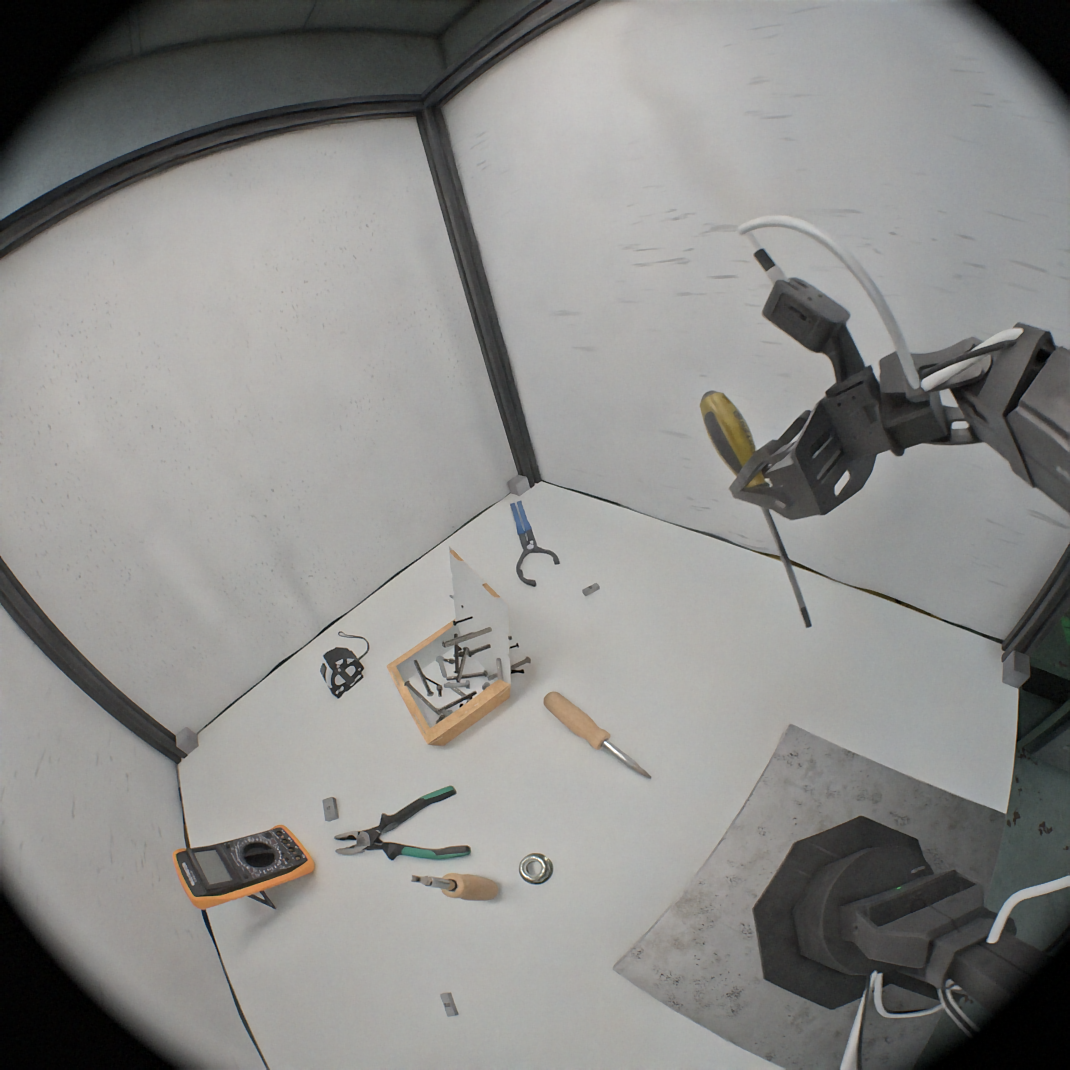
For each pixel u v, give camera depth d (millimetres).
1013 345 80
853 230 283
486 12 644
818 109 209
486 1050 148
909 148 170
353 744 506
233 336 465
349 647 681
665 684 504
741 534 666
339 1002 179
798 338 191
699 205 391
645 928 256
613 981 210
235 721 556
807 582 572
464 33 747
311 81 625
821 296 188
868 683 402
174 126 407
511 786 428
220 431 497
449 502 893
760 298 419
